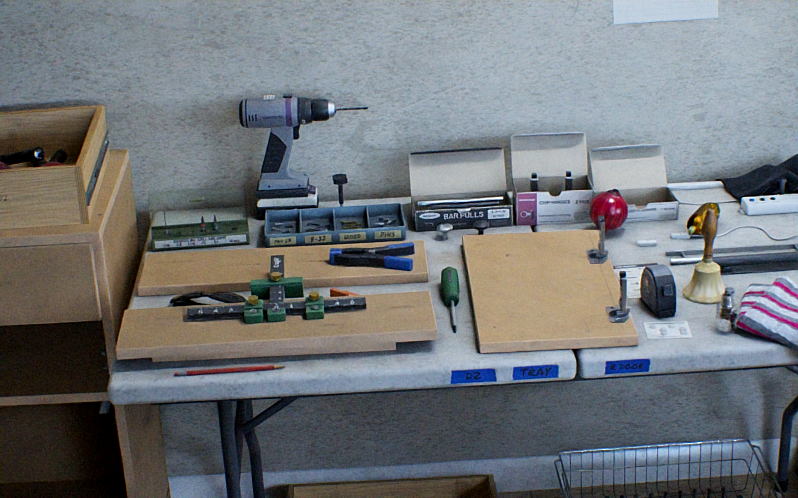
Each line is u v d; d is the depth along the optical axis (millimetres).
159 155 3033
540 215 2893
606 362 2390
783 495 3107
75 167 2579
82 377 2793
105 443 3252
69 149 2923
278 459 3331
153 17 2918
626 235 2838
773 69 3026
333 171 3067
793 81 3038
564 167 2954
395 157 3061
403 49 2971
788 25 2990
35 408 3209
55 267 2611
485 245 2772
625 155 2970
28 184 2584
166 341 2412
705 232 2530
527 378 2394
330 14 2935
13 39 2919
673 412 3336
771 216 2898
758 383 3319
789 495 3307
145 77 2966
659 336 2442
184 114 3001
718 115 3060
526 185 2959
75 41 2928
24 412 3212
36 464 3266
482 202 2923
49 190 2592
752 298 2524
